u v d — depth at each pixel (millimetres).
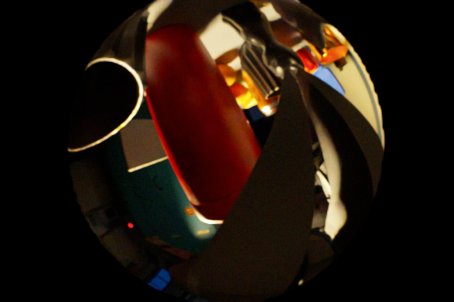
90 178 1263
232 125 95
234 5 92
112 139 1008
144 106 903
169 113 90
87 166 1294
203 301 1100
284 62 92
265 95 203
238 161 91
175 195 909
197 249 937
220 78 104
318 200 167
